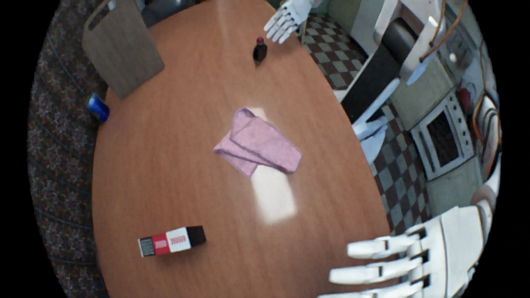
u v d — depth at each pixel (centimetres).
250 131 32.3
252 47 45.2
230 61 42.6
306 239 26.1
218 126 34.5
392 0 21.1
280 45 45.8
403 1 18.2
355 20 141.5
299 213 28.0
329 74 145.5
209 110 36.2
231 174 30.6
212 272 23.3
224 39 47.4
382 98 42.8
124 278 18.5
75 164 20.4
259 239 26.2
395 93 124.9
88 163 28.2
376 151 74.0
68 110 17.0
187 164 31.2
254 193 29.4
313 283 22.5
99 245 19.9
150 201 27.6
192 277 22.4
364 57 164.4
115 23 19.3
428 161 92.9
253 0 62.1
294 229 26.8
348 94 55.9
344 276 7.9
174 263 23.1
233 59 43.0
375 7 102.1
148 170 30.2
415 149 115.5
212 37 48.2
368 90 45.9
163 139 33.3
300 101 37.3
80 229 15.0
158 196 28.2
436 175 81.0
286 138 31.9
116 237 22.7
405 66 28.1
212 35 48.8
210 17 55.3
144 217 26.1
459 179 45.5
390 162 110.6
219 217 27.5
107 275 16.7
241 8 57.9
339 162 31.7
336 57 157.7
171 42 49.3
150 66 38.7
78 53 17.6
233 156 31.8
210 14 56.7
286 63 42.4
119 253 21.1
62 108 13.2
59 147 12.3
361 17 129.7
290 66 41.9
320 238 26.0
